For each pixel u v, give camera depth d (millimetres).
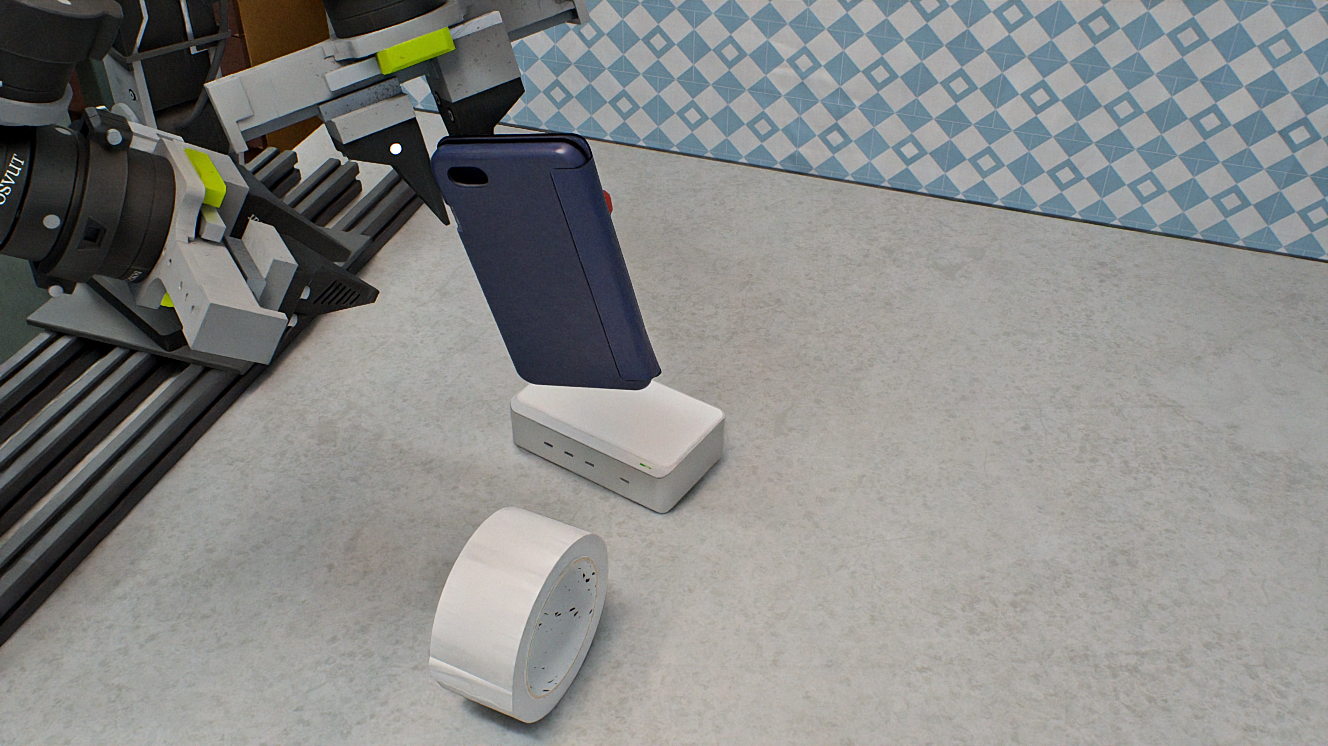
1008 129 1102
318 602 779
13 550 770
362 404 927
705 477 868
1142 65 1032
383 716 713
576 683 731
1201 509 845
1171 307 1027
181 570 799
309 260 557
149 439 850
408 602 779
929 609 776
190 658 744
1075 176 1107
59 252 514
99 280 961
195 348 491
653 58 1173
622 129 1229
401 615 771
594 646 753
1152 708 719
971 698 724
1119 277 1061
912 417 918
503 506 845
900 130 1135
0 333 1670
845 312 1020
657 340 990
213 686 729
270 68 590
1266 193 1061
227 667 739
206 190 539
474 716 713
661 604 778
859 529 829
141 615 770
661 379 952
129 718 711
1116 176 1095
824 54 1116
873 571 800
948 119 1114
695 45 1151
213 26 848
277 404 927
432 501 848
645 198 1159
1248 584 793
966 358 973
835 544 819
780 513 841
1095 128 1076
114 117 525
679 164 1209
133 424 862
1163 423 914
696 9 1130
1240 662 745
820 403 930
